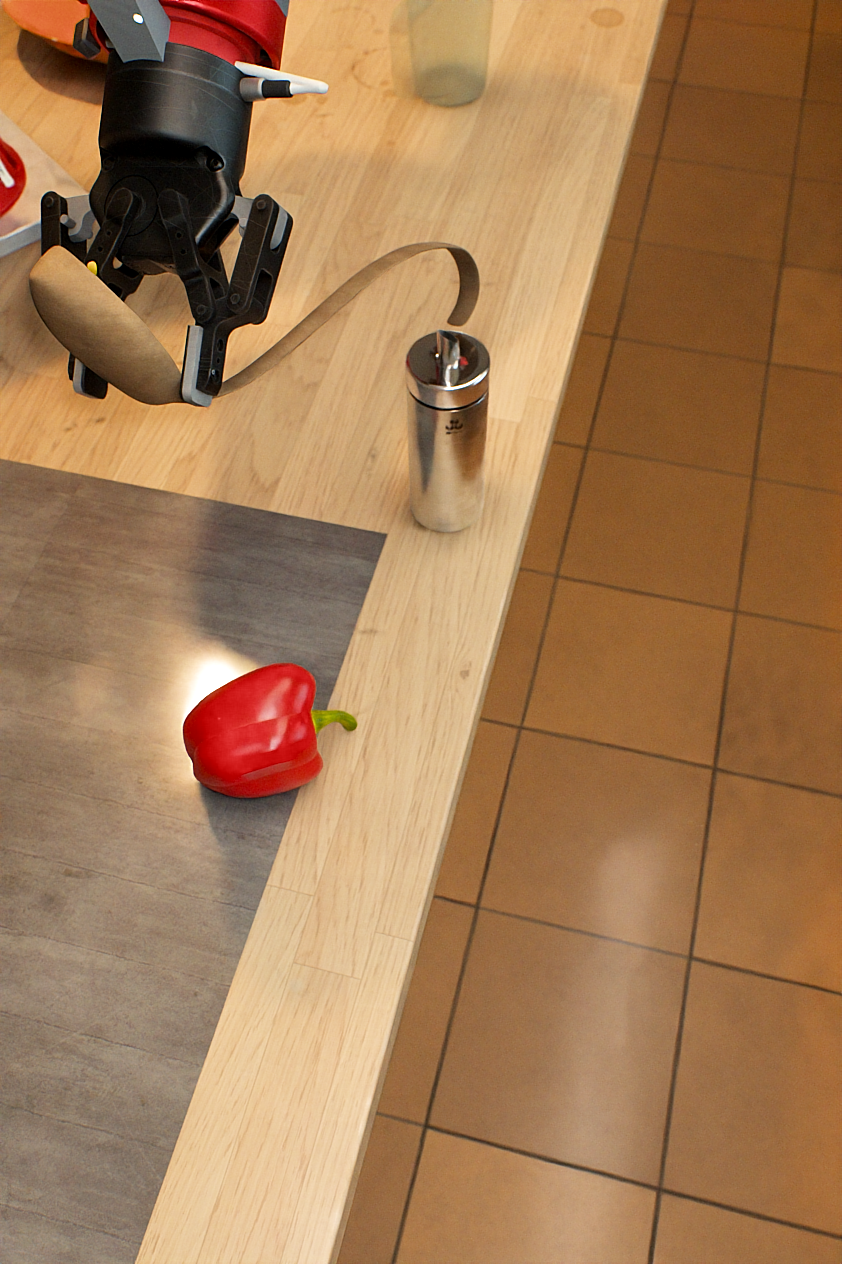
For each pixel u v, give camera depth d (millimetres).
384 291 1023
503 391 955
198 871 726
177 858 731
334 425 935
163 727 783
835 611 1938
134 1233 615
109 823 744
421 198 1095
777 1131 1493
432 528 873
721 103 2739
